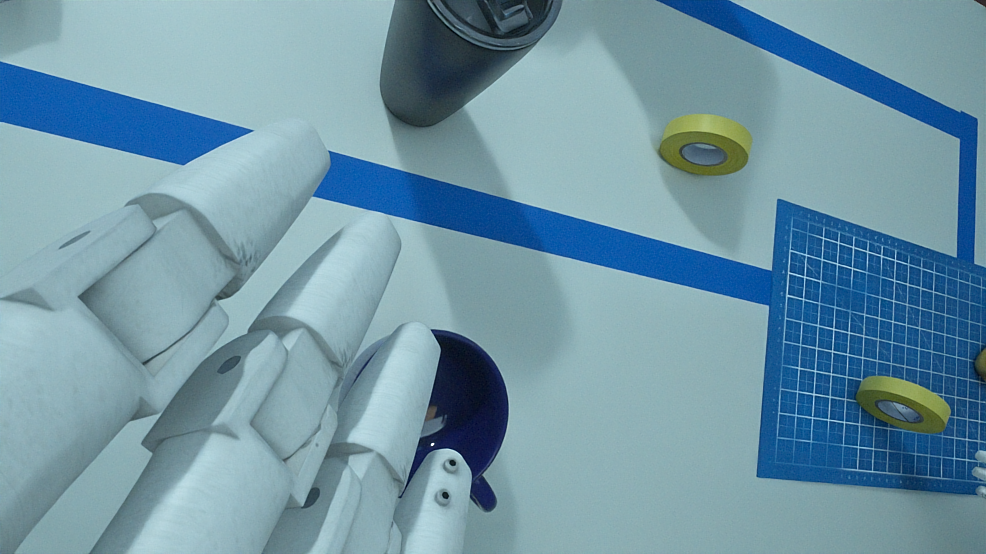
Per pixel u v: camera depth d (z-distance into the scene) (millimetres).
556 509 477
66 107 366
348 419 80
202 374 63
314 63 431
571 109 518
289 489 59
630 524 504
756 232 594
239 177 63
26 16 362
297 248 414
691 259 557
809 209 624
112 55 379
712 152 537
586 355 502
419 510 88
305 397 65
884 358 651
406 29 326
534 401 478
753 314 583
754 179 600
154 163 383
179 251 54
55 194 360
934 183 723
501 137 487
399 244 96
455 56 314
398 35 342
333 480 70
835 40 671
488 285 471
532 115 501
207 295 56
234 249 59
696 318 553
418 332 97
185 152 391
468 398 431
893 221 684
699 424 544
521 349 477
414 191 452
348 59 441
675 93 567
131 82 382
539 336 485
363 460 75
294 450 64
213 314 55
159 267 51
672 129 508
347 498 67
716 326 562
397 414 82
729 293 572
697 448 540
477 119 480
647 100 553
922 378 675
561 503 480
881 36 706
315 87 429
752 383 574
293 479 60
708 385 552
